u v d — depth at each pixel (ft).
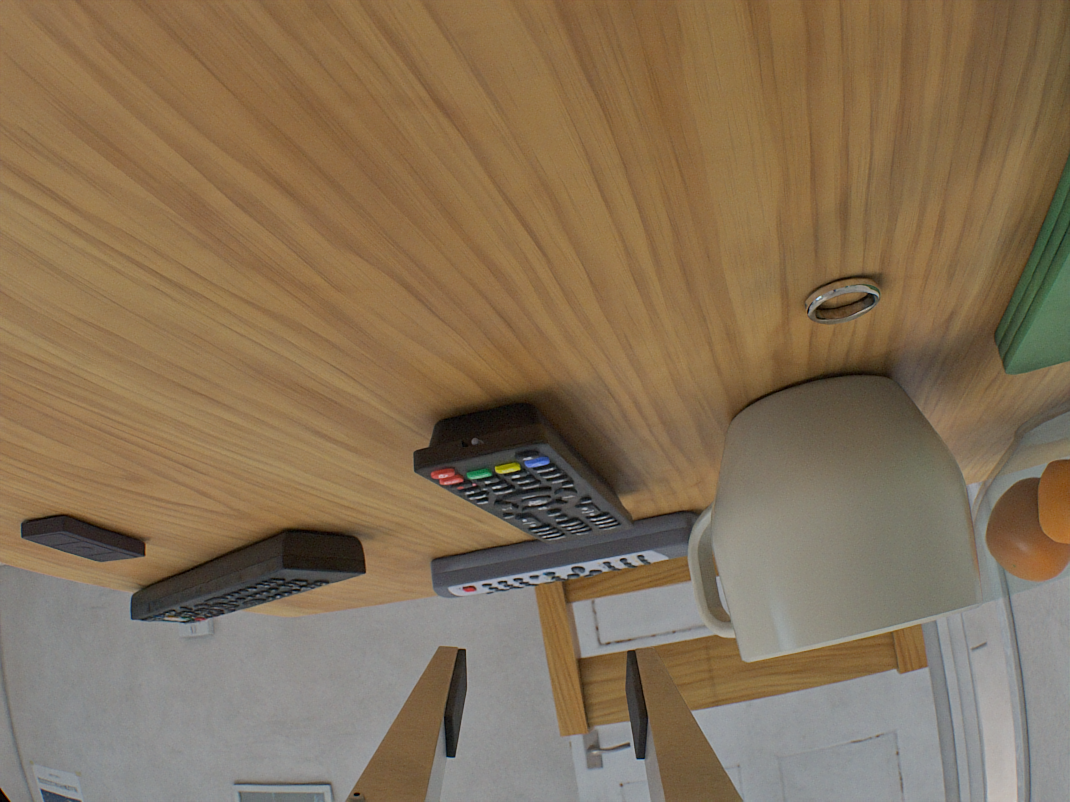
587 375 0.855
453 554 1.675
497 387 0.851
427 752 0.520
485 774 7.918
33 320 0.569
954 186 0.589
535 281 0.652
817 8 0.401
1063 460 1.232
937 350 0.940
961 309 0.828
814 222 0.621
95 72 0.357
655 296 0.707
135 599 1.640
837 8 0.401
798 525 0.876
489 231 0.574
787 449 0.920
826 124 0.503
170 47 0.358
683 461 1.237
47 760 9.457
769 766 6.732
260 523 1.242
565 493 1.040
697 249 0.639
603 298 0.697
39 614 10.184
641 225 0.595
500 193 0.533
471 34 0.395
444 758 0.568
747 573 0.923
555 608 3.025
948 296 0.791
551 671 2.980
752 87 0.462
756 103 0.476
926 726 6.479
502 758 7.926
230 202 0.491
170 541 1.288
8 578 10.580
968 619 10.786
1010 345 0.855
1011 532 1.366
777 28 0.415
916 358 0.956
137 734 9.153
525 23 0.393
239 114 0.418
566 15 0.391
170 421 0.807
